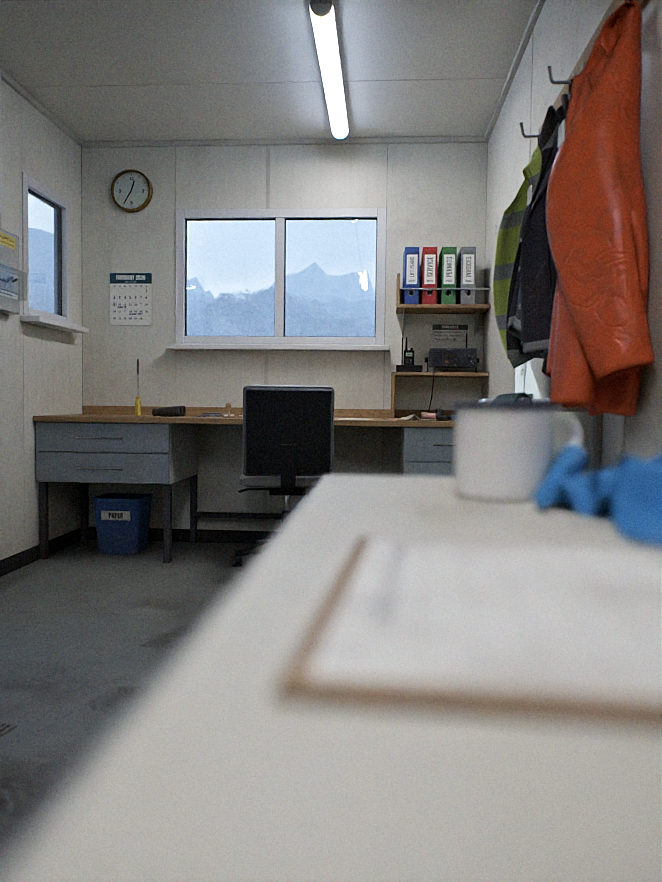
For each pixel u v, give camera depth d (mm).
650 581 312
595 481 515
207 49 3100
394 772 157
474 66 3226
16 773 1611
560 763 162
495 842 133
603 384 1611
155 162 4212
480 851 130
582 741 173
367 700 189
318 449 3470
